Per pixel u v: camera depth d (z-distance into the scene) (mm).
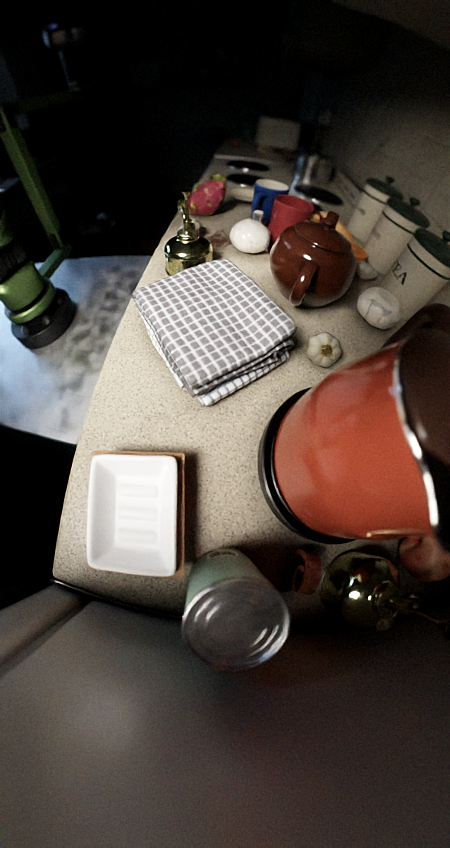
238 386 274
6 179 910
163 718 77
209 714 83
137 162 1805
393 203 262
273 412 284
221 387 269
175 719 77
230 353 242
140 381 299
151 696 94
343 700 84
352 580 174
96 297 524
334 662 131
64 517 244
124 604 214
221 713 84
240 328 253
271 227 374
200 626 123
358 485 122
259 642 118
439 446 78
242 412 285
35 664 91
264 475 238
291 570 217
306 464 166
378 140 344
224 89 985
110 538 215
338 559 219
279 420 263
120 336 324
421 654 109
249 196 491
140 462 219
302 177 618
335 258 242
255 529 241
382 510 109
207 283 271
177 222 438
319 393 170
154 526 223
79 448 272
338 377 157
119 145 1586
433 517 74
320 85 571
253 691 106
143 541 217
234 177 568
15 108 154
